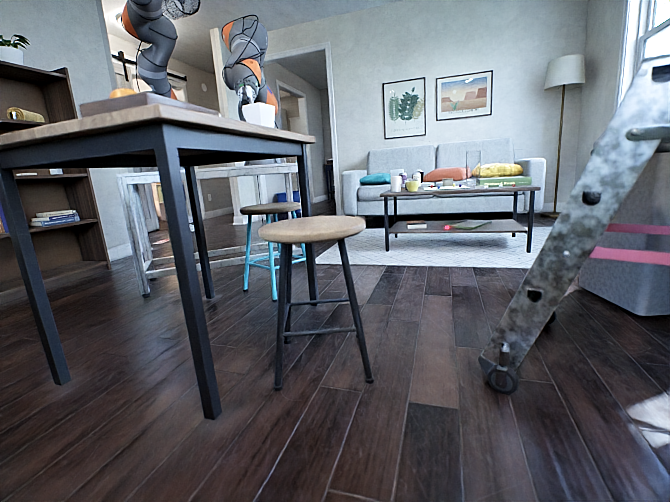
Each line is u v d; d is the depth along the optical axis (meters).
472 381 0.920
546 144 3.518
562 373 0.922
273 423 0.818
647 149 0.604
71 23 2.473
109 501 0.635
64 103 2.242
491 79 3.519
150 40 1.513
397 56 3.769
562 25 3.230
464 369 0.978
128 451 0.757
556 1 3.198
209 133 0.826
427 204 3.245
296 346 1.182
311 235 0.828
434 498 0.600
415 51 3.699
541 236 2.543
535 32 3.313
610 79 2.730
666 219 1.093
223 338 1.280
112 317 1.564
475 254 2.177
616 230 0.956
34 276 0.962
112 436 0.807
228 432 0.798
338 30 3.900
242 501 0.621
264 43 1.684
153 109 0.634
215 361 1.120
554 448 0.684
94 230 2.443
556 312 1.291
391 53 3.781
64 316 1.618
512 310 0.839
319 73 6.099
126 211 1.703
